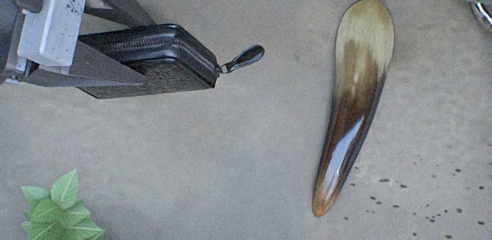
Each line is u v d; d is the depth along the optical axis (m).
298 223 0.729
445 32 0.758
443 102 0.748
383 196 0.734
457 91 0.749
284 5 0.760
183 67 0.618
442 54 0.755
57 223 0.532
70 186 0.513
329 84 0.749
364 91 0.725
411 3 0.762
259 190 0.733
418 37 0.757
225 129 0.741
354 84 0.727
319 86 0.749
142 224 0.728
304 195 0.733
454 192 0.735
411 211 0.732
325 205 0.723
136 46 0.615
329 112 0.745
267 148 0.739
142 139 0.739
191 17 0.757
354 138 0.720
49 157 0.736
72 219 0.519
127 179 0.733
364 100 0.724
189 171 0.735
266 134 0.741
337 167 0.717
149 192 0.732
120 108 0.743
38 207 0.509
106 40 0.629
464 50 0.755
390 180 0.736
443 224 0.731
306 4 0.760
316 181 0.727
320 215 0.726
